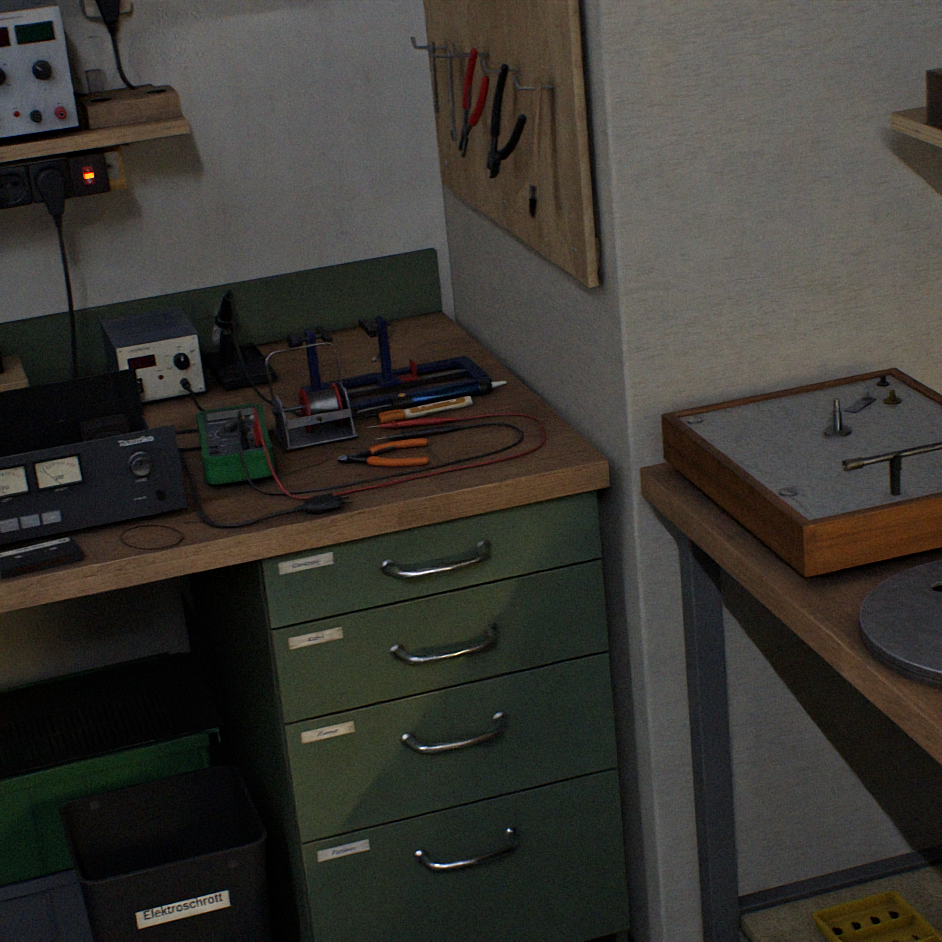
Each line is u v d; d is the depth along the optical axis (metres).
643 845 3.004
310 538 2.662
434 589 2.763
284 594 2.703
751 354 2.735
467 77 2.926
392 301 3.374
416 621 2.771
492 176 2.861
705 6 2.563
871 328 2.774
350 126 3.281
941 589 2.309
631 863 3.077
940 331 2.806
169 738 3.456
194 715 3.200
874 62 2.652
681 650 2.850
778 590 2.349
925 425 2.559
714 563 2.738
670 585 2.812
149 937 2.893
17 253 3.194
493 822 2.905
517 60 2.792
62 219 3.198
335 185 3.304
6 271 3.198
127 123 2.906
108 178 2.911
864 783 3.010
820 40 2.621
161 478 2.683
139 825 3.079
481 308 3.268
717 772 2.845
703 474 2.566
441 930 2.938
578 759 2.913
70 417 2.901
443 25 3.090
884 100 2.673
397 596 2.751
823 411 2.634
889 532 2.343
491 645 2.770
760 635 2.879
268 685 2.819
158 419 3.054
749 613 2.862
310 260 3.332
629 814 3.039
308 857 2.838
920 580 2.289
